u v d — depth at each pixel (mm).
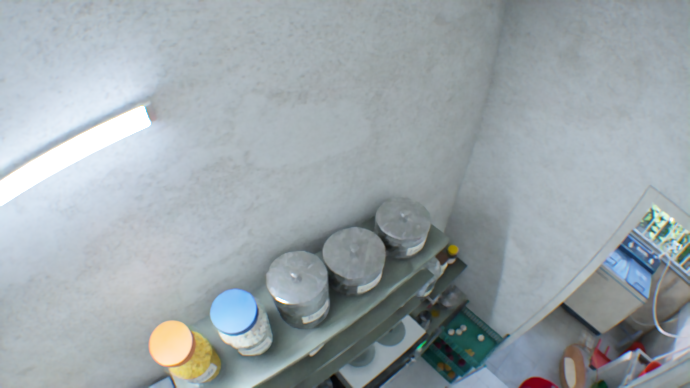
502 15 874
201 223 564
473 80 971
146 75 355
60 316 414
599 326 1864
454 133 1088
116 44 302
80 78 290
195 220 551
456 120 1041
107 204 407
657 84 512
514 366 1929
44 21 215
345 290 760
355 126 705
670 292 1415
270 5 415
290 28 462
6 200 250
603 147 771
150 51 341
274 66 486
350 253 763
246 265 725
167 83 383
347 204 866
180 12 337
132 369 639
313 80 555
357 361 1206
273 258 781
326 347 881
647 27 465
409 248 824
